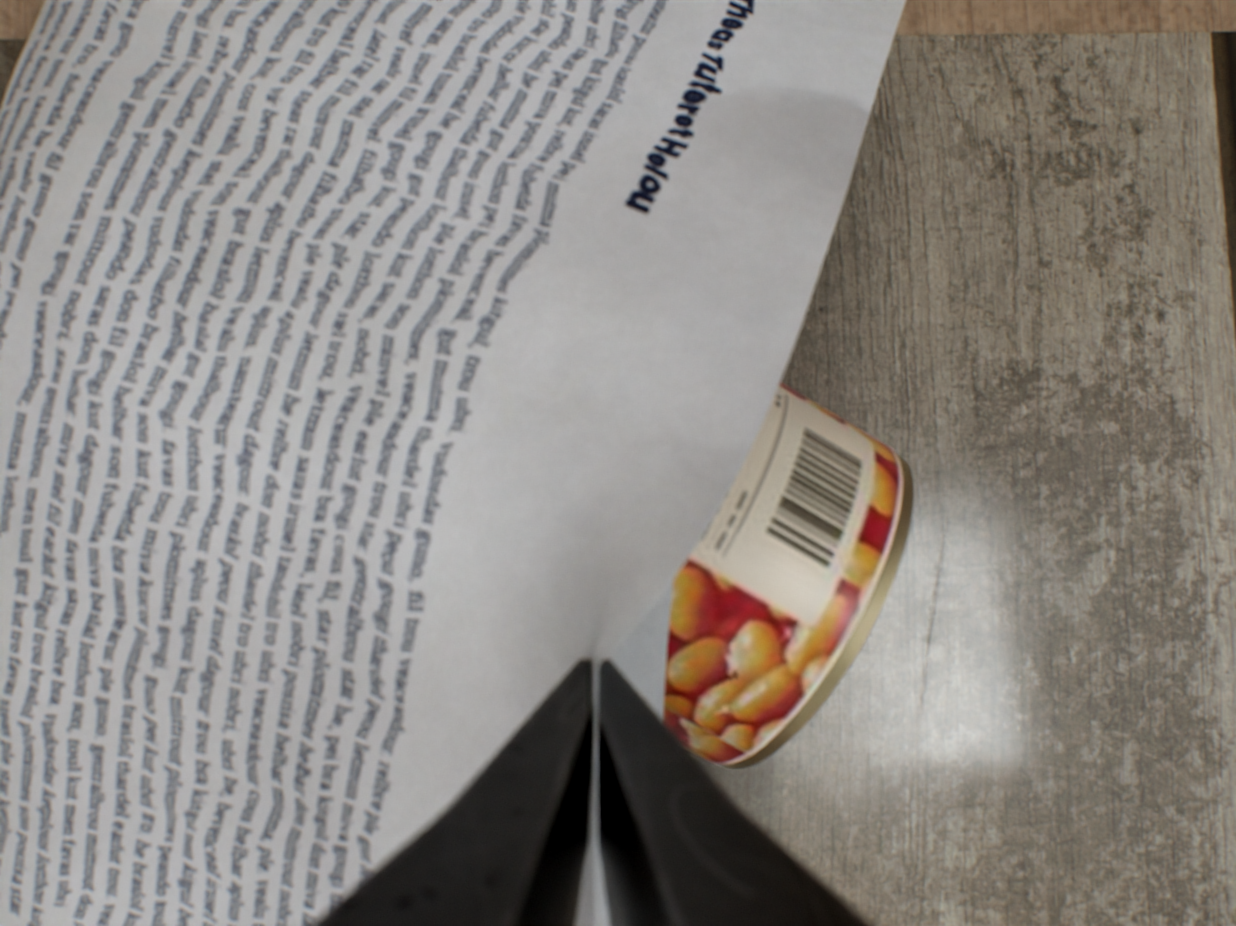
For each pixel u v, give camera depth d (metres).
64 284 0.153
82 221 0.153
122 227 0.152
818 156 0.162
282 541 0.144
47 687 0.156
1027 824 0.236
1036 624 0.239
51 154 0.157
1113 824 0.239
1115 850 0.238
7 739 0.160
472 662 0.135
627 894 0.091
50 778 0.159
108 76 0.159
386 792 0.141
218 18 0.161
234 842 0.152
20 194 0.157
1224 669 0.244
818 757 0.231
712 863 0.078
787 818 0.229
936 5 0.245
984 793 0.235
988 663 0.237
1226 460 0.247
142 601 0.150
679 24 0.176
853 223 0.238
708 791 0.089
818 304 0.236
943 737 0.235
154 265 0.151
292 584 0.144
